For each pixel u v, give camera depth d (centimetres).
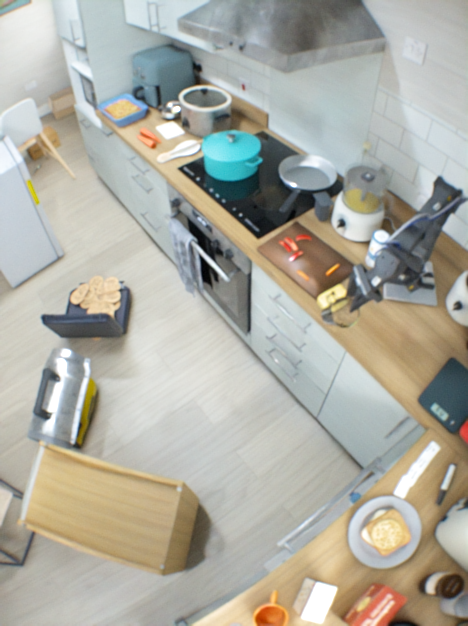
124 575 155.3
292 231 153.5
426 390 116.1
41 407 163.3
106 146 239.7
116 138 214.5
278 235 152.2
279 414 207.4
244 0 111.1
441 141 124.1
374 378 124.4
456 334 129.5
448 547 85.2
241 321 196.2
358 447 168.1
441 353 125.4
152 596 150.0
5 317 238.9
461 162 122.0
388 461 155.5
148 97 208.0
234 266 167.8
